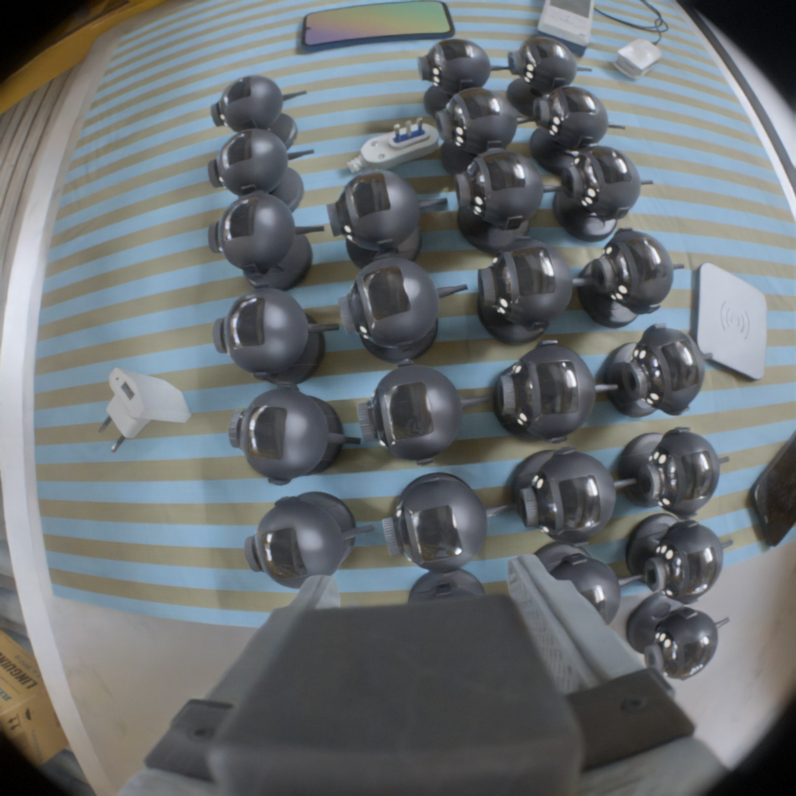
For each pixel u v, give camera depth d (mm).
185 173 348
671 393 233
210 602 314
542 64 260
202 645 313
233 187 277
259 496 318
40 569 330
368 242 267
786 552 276
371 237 262
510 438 308
